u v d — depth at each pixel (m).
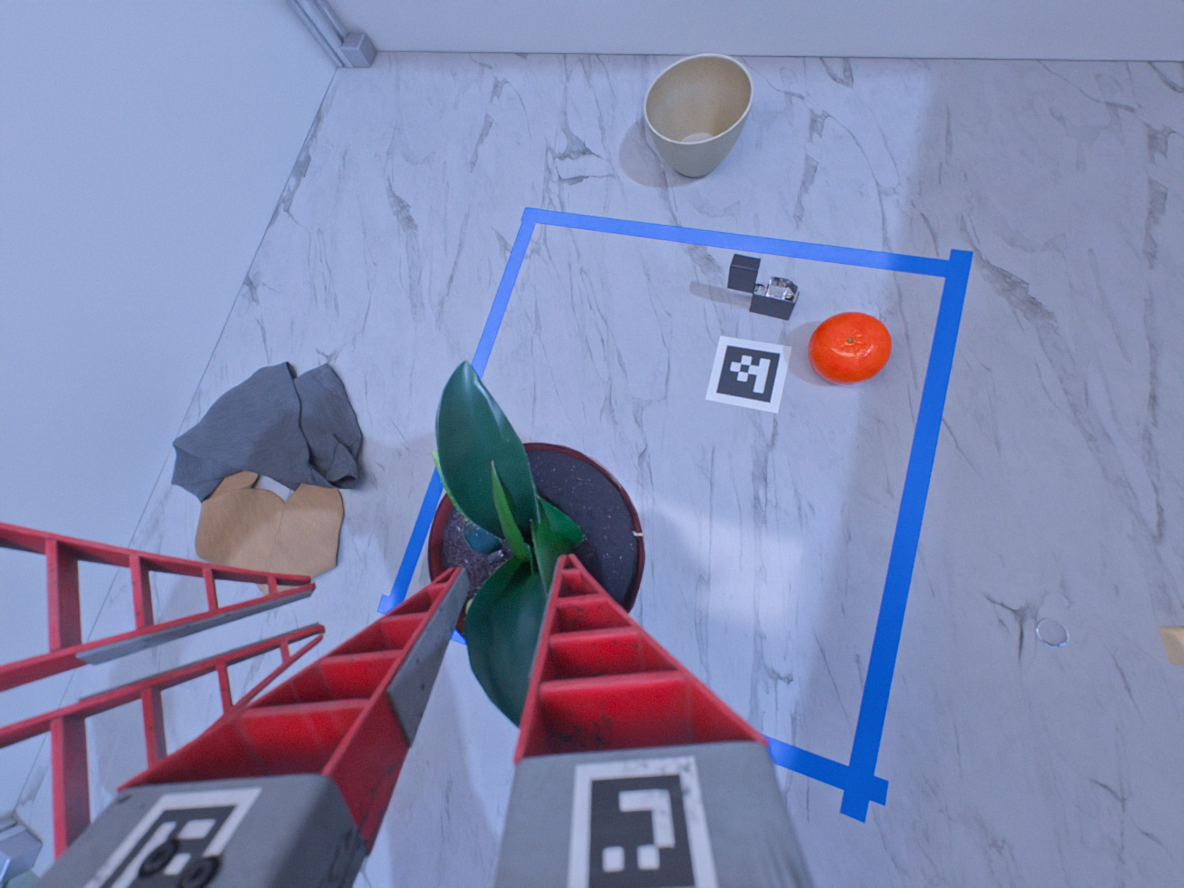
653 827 0.062
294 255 0.598
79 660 0.114
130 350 0.513
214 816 0.073
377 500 0.493
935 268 0.415
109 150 0.459
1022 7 0.401
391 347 0.532
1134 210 0.389
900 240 0.427
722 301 0.453
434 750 0.425
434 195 0.566
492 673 0.122
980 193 0.420
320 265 0.584
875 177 0.445
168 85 0.489
